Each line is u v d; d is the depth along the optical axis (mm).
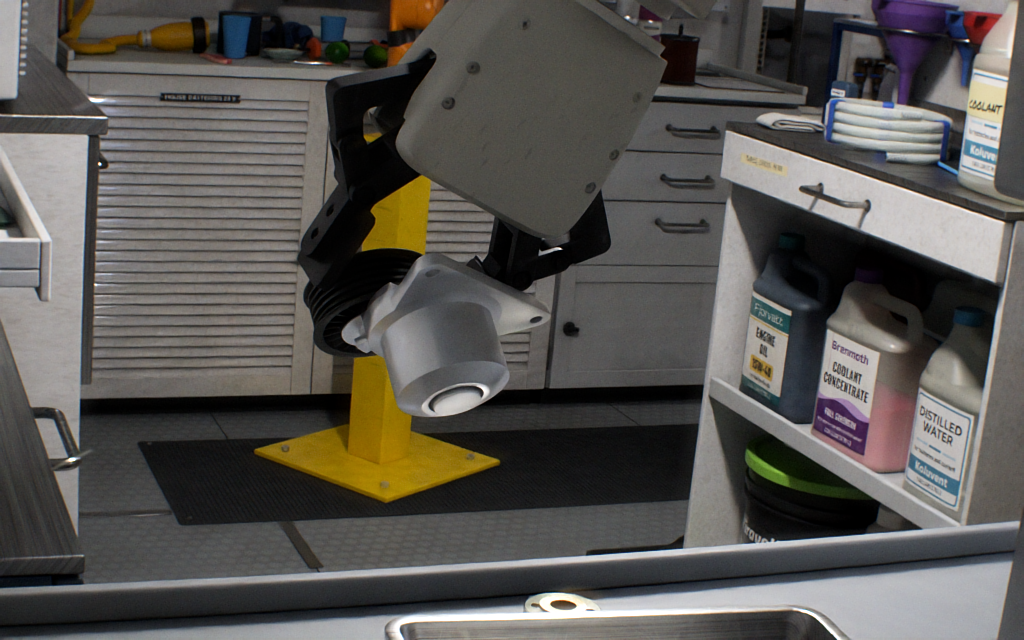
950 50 2814
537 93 706
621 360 4391
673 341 4435
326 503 3534
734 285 2883
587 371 4359
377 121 737
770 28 11818
